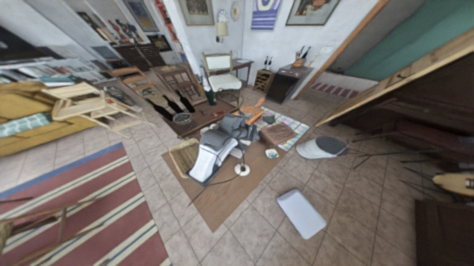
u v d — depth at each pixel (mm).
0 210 945
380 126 1271
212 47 1771
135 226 860
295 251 760
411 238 800
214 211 400
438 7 1809
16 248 782
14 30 1972
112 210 937
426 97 973
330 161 1250
